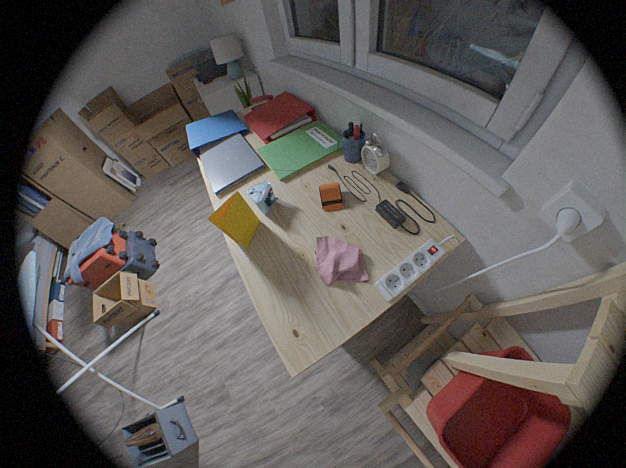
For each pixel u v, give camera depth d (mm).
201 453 738
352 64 561
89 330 1102
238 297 1202
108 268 1016
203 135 787
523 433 294
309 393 911
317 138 733
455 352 435
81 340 1055
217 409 873
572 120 174
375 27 418
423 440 738
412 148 504
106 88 1205
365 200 581
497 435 329
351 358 986
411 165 546
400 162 579
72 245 954
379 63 470
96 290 959
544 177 256
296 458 742
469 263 548
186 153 2013
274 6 628
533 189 284
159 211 1667
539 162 252
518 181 304
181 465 686
